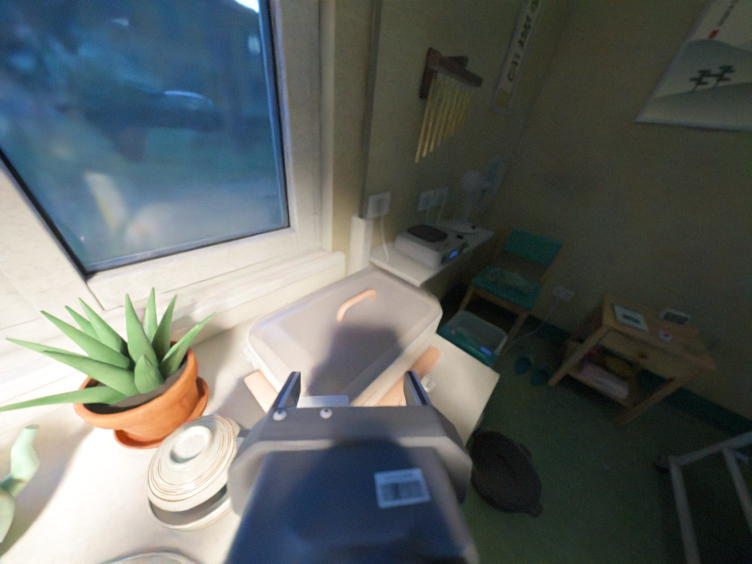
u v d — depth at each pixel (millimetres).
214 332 577
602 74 1332
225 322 587
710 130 1175
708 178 1229
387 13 555
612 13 1238
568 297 1824
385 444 112
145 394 355
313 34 502
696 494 1174
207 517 278
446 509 87
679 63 1161
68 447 375
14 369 365
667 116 1239
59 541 298
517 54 1100
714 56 1097
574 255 1712
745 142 1126
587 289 1735
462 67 665
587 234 1623
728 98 1112
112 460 368
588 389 1613
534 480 1030
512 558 926
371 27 542
